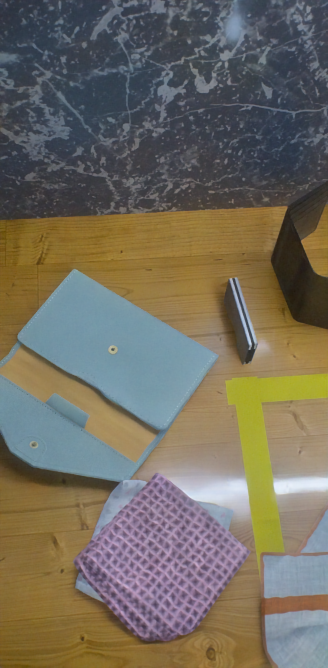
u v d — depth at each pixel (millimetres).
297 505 738
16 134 745
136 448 751
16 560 700
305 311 807
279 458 760
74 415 754
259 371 804
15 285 838
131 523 702
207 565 690
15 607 681
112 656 666
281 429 774
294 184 869
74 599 686
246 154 810
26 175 806
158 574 682
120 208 880
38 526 715
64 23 626
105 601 675
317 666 669
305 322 829
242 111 746
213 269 861
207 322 828
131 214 891
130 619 670
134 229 881
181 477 745
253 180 854
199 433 768
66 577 695
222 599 693
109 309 811
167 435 765
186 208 893
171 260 864
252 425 774
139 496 713
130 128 753
